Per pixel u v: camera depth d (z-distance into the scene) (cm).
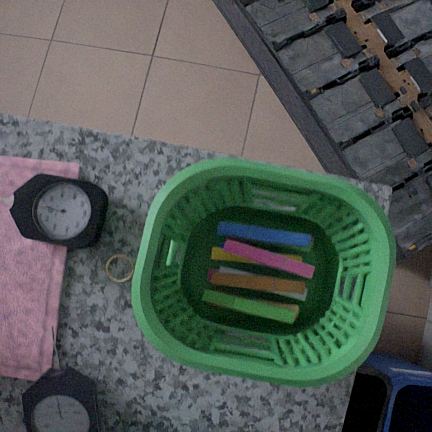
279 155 133.1
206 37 136.8
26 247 42.4
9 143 43.9
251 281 38.0
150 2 138.1
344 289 38.3
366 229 36.5
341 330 36.9
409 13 123.1
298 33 121.4
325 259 41.8
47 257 42.3
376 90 119.5
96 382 41.6
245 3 123.2
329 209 38.0
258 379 34.1
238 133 133.7
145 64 136.0
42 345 41.5
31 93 135.4
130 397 41.4
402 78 121.1
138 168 43.5
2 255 42.4
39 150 43.8
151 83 135.4
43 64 136.5
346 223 37.8
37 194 40.5
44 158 43.7
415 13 123.0
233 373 34.1
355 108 120.3
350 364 33.9
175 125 134.1
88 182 40.5
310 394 41.4
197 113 134.4
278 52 122.0
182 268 39.5
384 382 86.1
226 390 41.5
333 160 121.4
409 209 117.4
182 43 136.7
